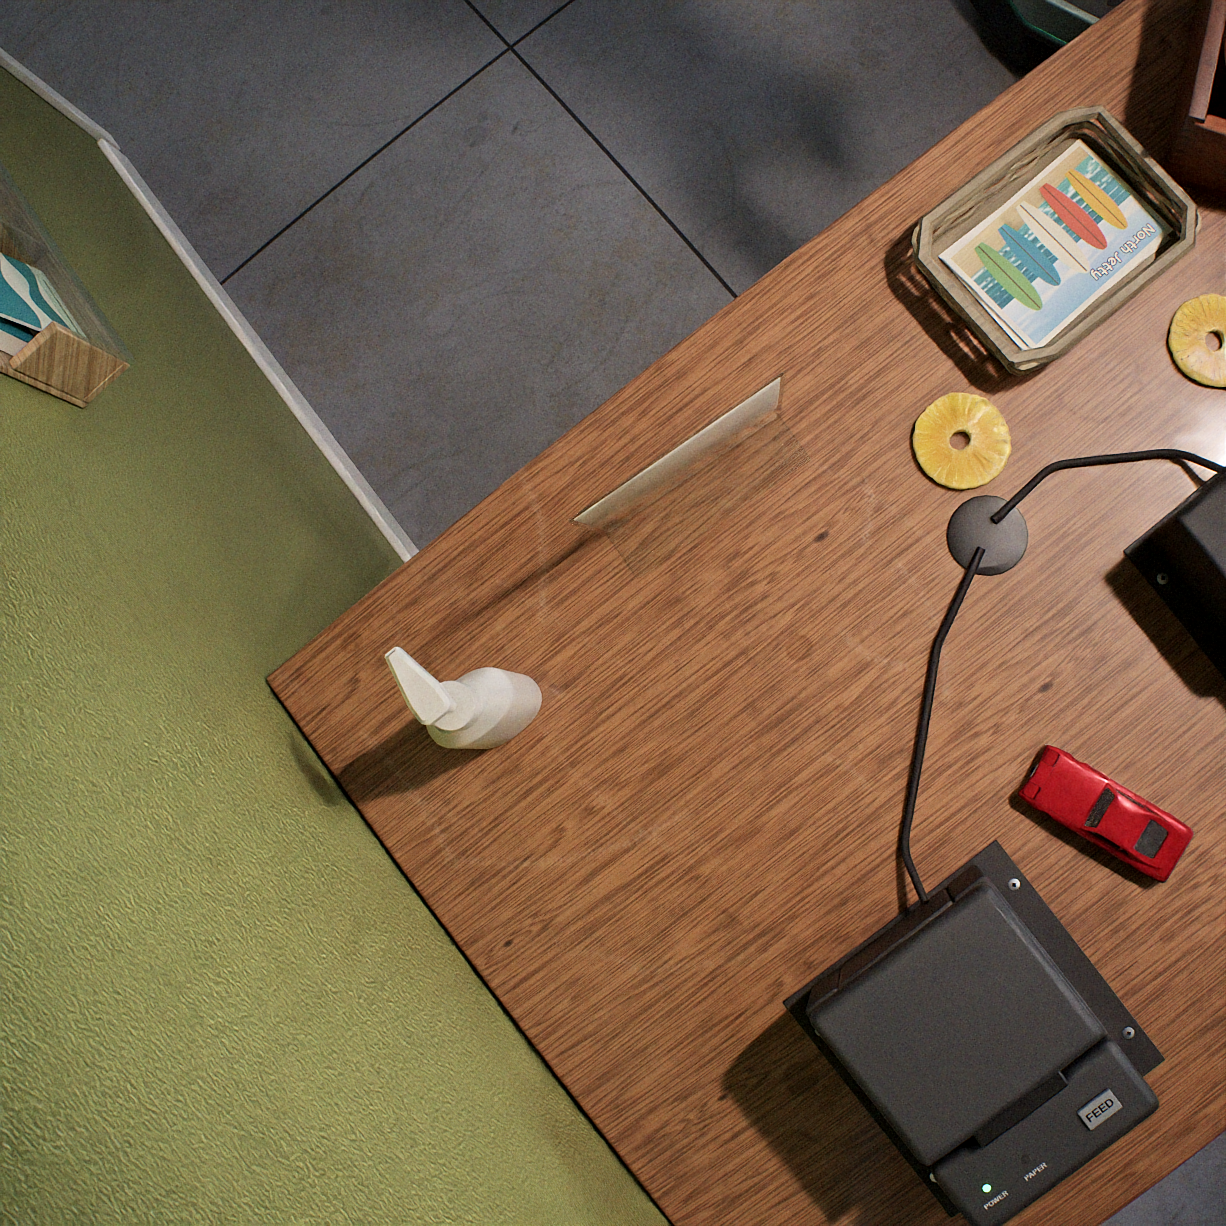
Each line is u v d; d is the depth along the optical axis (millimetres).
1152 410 1026
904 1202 1007
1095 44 1056
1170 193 992
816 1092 1027
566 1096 1060
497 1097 945
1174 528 935
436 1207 756
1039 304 1038
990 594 1037
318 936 886
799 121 2040
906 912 1025
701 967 1051
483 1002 1055
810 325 1079
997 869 1015
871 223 1077
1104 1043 896
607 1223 943
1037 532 1034
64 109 2070
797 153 2036
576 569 1095
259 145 2196
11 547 878
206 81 2227
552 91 2114
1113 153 1028
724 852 1056
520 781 1088
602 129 2093
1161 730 1005
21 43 2309
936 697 1038
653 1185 1042
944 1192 1000
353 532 1846
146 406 1389
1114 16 1055
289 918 867
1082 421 1035
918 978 902
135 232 1948
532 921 1077
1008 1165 895
